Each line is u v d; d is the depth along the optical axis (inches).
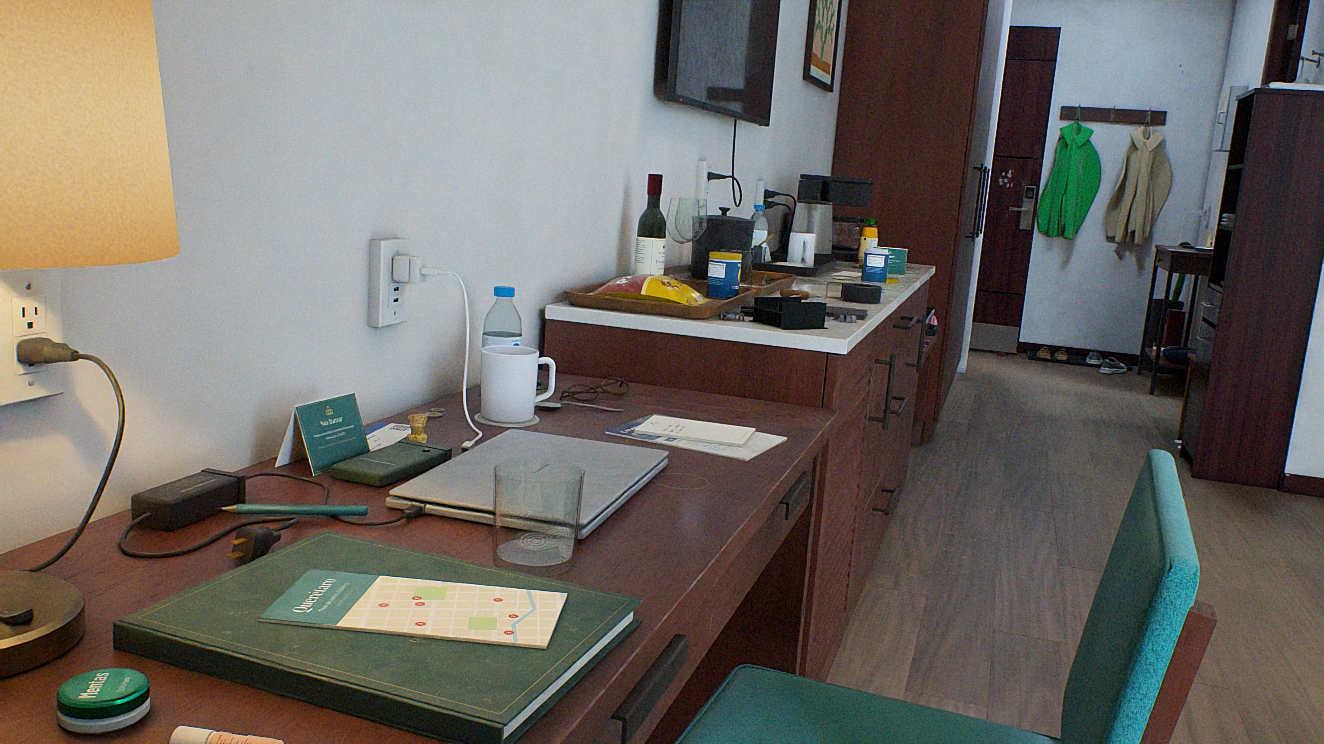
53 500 40.52
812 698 54.61
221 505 42.55
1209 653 111.22
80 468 41.54
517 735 27.69
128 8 27.28
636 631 34.64
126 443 43.60
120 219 27.03
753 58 119.18
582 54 82.12
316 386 55.29
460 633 31.41
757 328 75.41
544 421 61.25
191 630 30.61
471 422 58.41
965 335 267.96
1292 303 173.84
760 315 78.13
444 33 62.82
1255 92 170.69
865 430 95.87
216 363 48.02
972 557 134.86
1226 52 283.35
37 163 25.08
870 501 107.59
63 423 40.52
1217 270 189.93
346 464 48.05
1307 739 94.57
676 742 50.58
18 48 24.60
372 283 58.52
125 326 42.79
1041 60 290.34
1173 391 264.99
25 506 39.37
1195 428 184.65
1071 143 294.14
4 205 24.64
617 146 91.53
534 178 76.81
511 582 35.75
